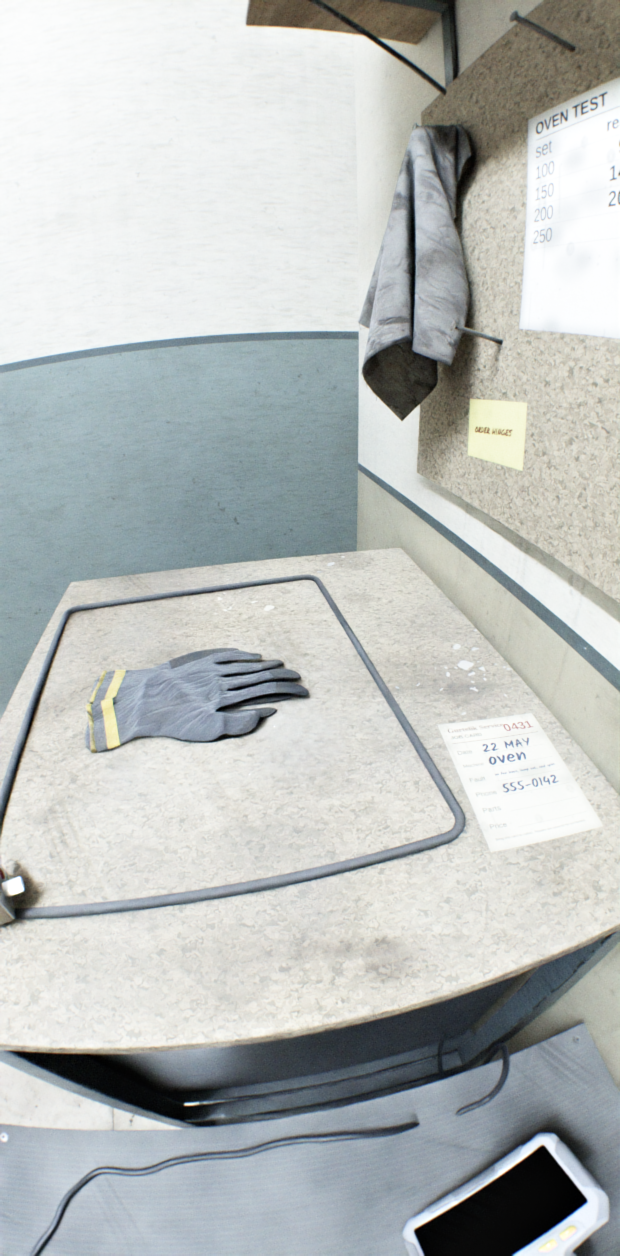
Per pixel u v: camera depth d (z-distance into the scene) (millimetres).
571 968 357
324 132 714
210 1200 247
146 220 751
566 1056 350
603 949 331
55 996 229
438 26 363
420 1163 277
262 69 620
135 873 318
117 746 437
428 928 280
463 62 356
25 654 1157
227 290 857
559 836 333
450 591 707
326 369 977
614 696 383
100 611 676
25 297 770
